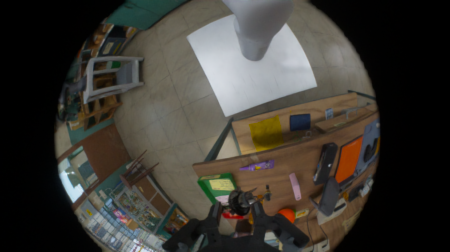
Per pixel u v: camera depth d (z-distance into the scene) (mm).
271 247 51
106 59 488
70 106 548
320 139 231
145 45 909
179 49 880
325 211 182
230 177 335
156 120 1307
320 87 671
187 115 1161
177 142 1344
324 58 517
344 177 222
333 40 322
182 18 693
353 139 173
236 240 70
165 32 802
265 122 815
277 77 326
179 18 695
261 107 938
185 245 68
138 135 1538
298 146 261
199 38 327
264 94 365
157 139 1430
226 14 611
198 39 330
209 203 1728
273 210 391
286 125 776
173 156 1465
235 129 906
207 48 342
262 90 361
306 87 302
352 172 198
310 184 293
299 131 759
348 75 427
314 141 240
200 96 1043
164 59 958
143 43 898
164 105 1186
